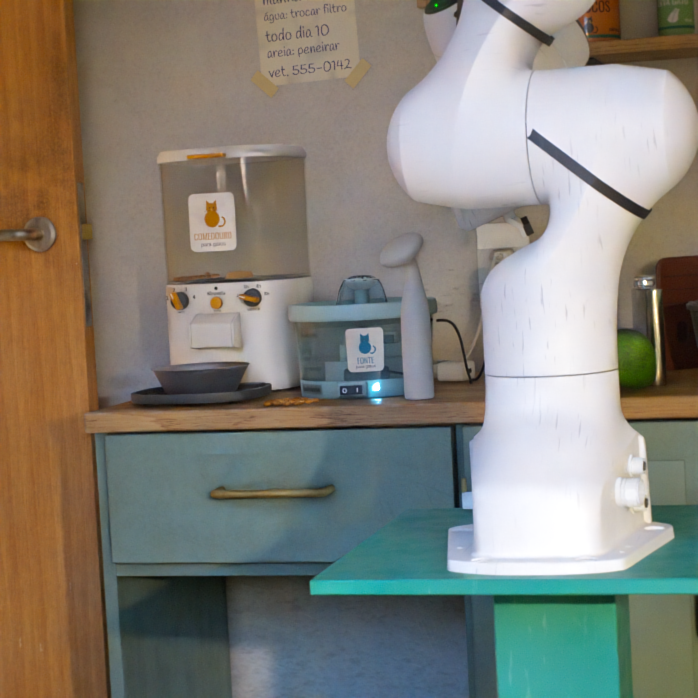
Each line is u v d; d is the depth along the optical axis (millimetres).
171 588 2449
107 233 2695
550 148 1412
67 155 2531
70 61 2532
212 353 2399
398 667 2605
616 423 1444
